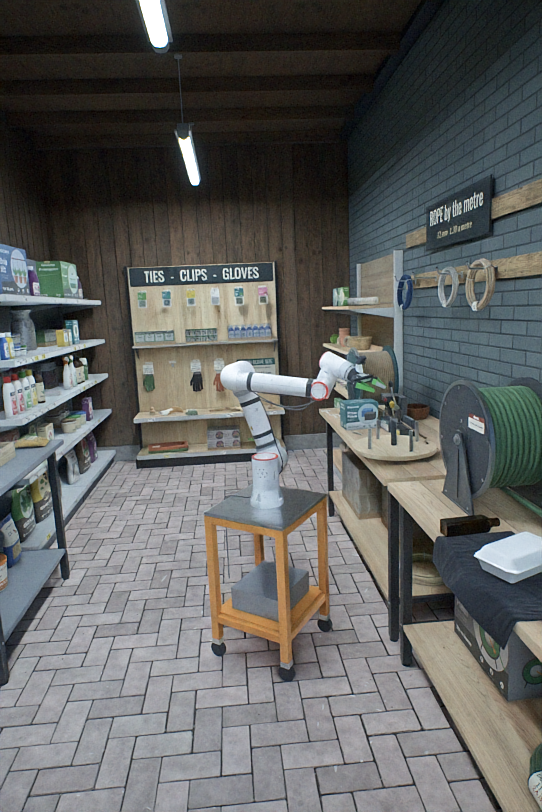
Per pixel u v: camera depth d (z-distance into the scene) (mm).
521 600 1287
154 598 2867
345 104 4430
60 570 3228
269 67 3684
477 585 1360
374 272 4403
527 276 2235
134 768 1799
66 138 4883
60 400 3834
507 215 2364
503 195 2347
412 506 1909
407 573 2162
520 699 1758
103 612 2758
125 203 5147
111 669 2306
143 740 1916
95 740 1925
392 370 3332
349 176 5203
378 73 4062
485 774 1499
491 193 2444
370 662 2275
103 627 2618
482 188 2511
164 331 5182
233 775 1759
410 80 3440
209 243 5269
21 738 1950
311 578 2998
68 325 4444
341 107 4453
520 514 1796
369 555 2818
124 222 5176
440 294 2885
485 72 2484
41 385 3641
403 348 3881
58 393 3978
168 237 5231
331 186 5261
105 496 4510
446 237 2948
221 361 5349
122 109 4319
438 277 3115
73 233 5158
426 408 3273
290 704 2057
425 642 2080
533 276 2191
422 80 3242
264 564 2522
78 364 4574
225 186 5188
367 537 3035
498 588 1343
